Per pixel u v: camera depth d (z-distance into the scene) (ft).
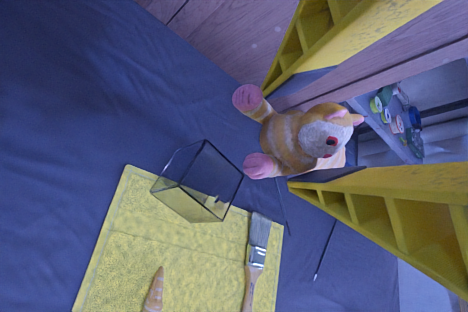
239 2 2.040
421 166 0.222
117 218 1.117
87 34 1.191
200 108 1.529
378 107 3.785
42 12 1.089
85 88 1.143
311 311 1.828
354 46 0.235
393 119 4.142
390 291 2.665
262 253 1.532
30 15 1.060
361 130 6.235
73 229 1.020
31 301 0.904
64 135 1.059
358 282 2.299
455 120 5.202
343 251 2.235
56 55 1.093
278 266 1.683
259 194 1.711
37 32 1.064
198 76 1.564
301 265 1.850
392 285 2.720
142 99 1.305
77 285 0.995
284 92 0.337
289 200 1.897
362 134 6.404
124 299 1.078
